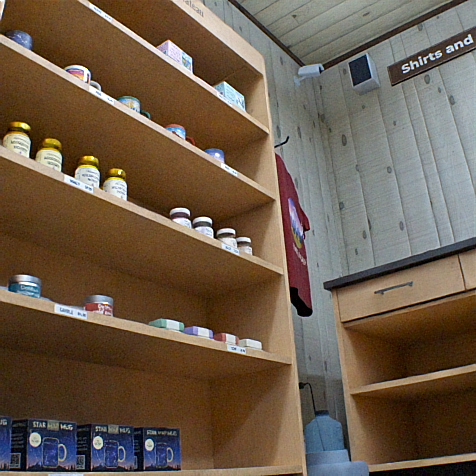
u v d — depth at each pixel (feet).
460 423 8.356
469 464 6.227
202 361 5.498
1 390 4.459
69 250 5.371
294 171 10.388
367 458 7.194
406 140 10.632
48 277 5.218
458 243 6.865
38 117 4.963
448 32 10.689
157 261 5.769
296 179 10.350
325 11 11.030
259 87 7.558
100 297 4.307
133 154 5.656
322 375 8.928
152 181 6.188
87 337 4.386
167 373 6.013
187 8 6.481
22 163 3.906
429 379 6.700
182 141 5.587
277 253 6.526
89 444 3.836
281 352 6.084
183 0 6.461
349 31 11.578
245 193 6.582
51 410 4.784
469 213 9.403
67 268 5.436
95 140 5.377
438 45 10.709
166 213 6.928
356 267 10.535
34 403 4.670
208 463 6.141
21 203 4.429
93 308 4.261
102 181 6.114
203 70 7.891
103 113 4.991
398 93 11.056
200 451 6.104
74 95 4.722
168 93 6.300
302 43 11.867
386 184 10.641
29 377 4.716
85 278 5.582
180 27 7.077
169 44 6.255
